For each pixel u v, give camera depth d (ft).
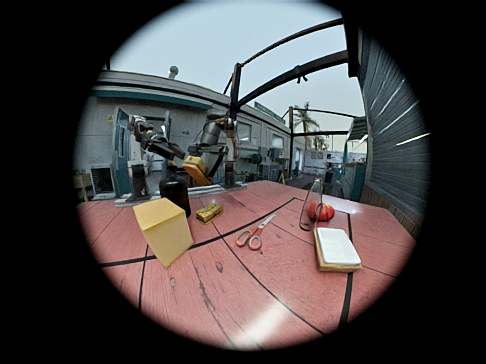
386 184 1.264
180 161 6.696
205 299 0.234
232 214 1.181
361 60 1.140
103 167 2.105
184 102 5.406
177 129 6.119
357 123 4.777
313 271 0.398
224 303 0.234
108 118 2.213
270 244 0.709
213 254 0.560
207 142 0.842
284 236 0.802
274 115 14.107
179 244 0.488
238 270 0.455
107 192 2.326
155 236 0.345
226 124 1.085
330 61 2.289
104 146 2.367
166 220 0.437
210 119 0.944
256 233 0.815
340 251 0.442
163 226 0.410
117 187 2.642
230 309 0.207
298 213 1.220
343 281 0.255
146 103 3.956
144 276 0.208
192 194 1.490
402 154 0.714
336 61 2.117
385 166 1.354
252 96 6.654
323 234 0.634
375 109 1.529
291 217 1.133
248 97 7.012
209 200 1.519
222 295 0.276
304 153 26.584
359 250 0.420
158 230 0.373
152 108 4.384
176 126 6.014
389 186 1.117
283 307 0.214
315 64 2.857
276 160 16.063
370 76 1.120
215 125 0.900
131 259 0.250
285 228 0.924
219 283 0.346
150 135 0.684
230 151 2.004
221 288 0.317
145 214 0.401
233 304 0.235
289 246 0.670
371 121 1.982
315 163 24.542
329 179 14.431
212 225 0.914
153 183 9.213
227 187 1.954
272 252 0.620
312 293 0.256
